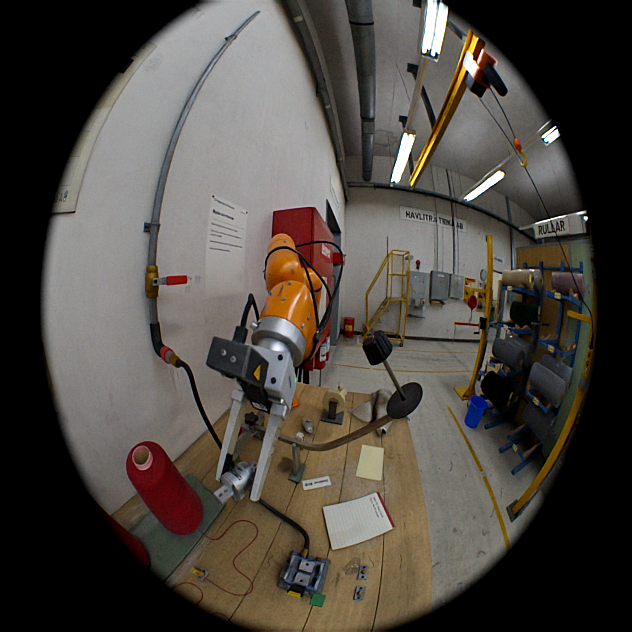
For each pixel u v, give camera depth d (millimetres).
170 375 305
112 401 114
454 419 1356
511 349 916
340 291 4099
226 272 527
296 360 224
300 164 1058
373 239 4270
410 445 403
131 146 94
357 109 2360
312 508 248
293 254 339
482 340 1525
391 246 4166
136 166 133
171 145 189
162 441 231
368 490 286
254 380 122
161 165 202
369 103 1592
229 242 523
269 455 132
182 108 176
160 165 199
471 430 1090
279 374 165
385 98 1883
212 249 449
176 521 77
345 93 1976
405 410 231
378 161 3911
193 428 356
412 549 106
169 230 283
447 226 3626
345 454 408
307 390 726
